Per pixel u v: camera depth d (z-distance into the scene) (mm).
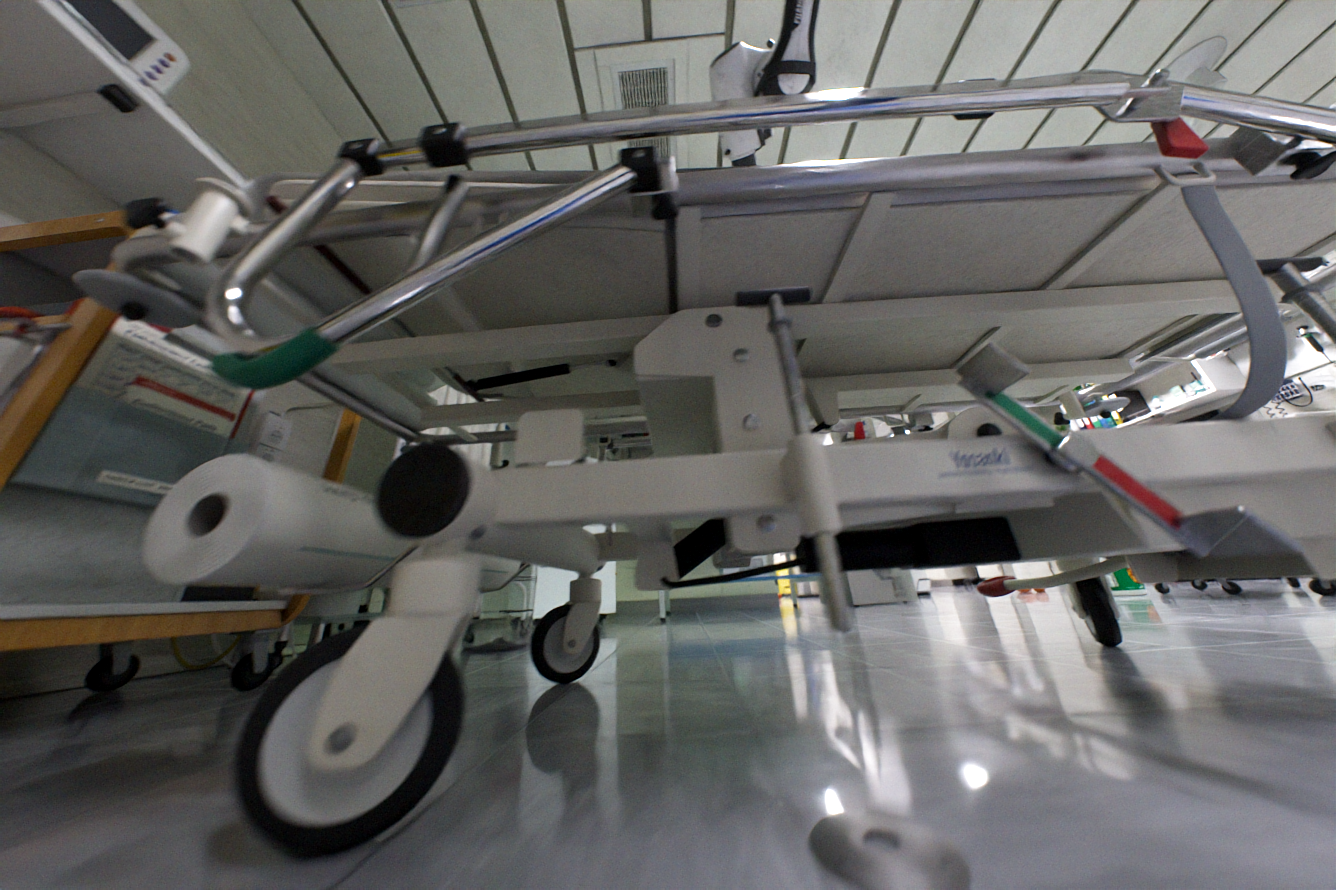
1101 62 1432
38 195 765
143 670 878
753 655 929
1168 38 1365
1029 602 1832
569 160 1720
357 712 256
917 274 548
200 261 392
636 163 349
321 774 250
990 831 233
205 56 1080
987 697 490
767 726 446
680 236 463
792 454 324
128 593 564
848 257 503
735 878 209
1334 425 341
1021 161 393
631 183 361
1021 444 359
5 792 327
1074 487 343
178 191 872
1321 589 1241
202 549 321
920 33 1345
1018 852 213
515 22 1274
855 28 1328
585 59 1377
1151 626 914
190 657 976
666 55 1370
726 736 422
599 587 808
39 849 246
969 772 307
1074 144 1722
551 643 729
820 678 658
